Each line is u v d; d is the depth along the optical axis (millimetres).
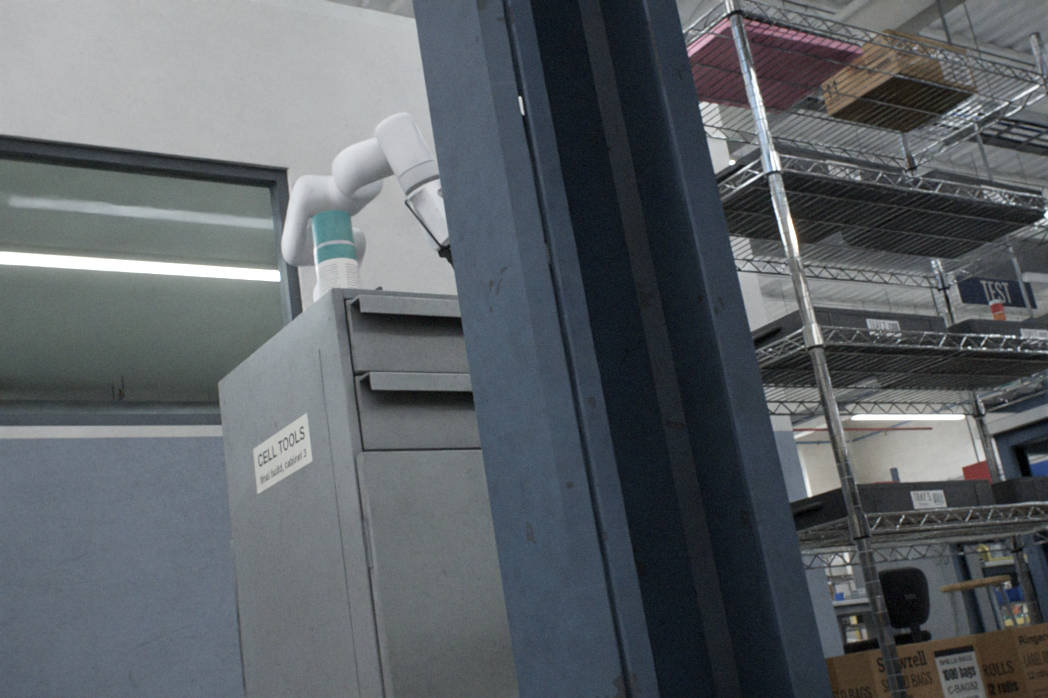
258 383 1929
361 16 4397
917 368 2699
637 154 412
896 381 2799
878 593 2096
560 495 313
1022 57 9640
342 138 4173
